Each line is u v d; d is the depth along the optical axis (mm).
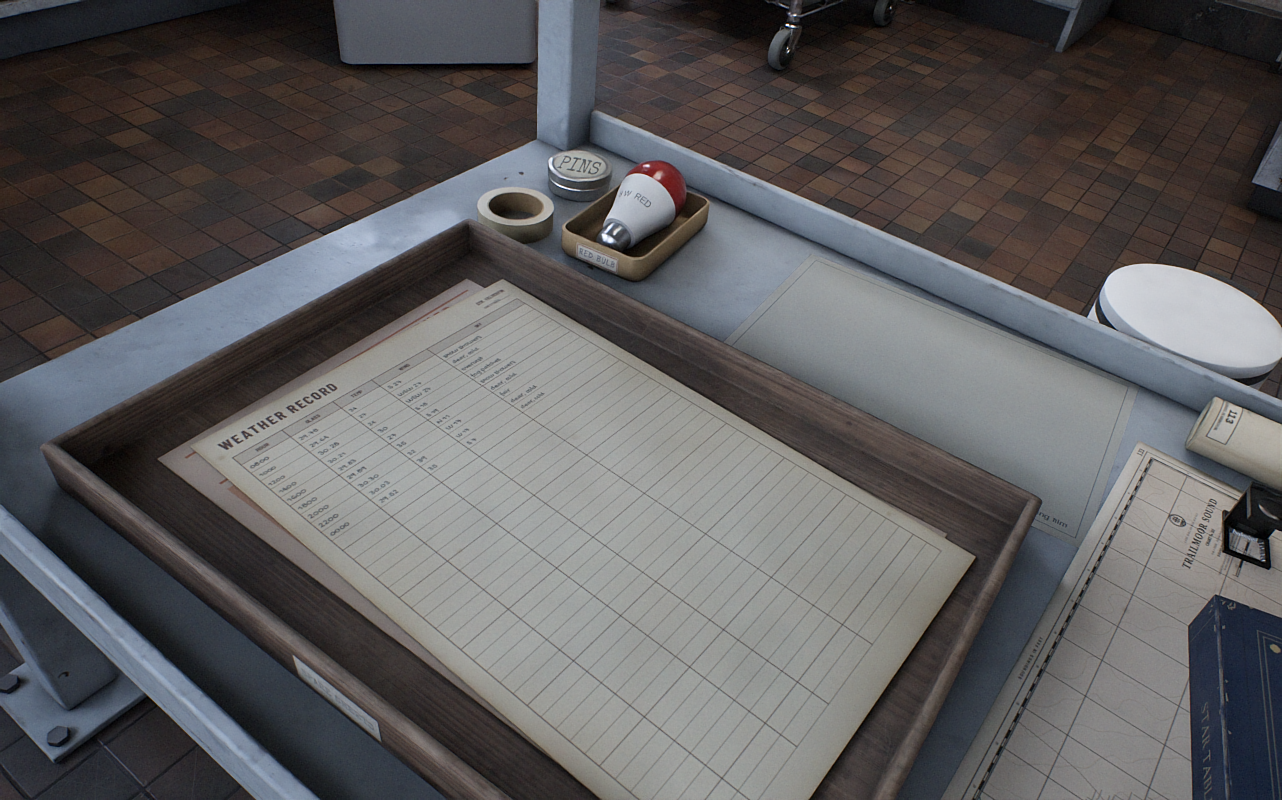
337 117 1584
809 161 1655
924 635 531
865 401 697
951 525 599
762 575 548
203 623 496
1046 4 2243
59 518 537
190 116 1530
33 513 538
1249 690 494
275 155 1464
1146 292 895
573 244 787
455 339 682
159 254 1233
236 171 1414
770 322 761
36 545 480
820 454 636
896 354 747
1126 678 534
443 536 544
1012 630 551
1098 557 602
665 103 1775
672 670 493
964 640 499
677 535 564
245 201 1354
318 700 470
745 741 467
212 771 729
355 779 442
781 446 634
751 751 463
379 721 435
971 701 511
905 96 1933
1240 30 2359
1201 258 1542
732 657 503
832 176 1620
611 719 468
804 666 504
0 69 1582
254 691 470
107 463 562
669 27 2088
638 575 538
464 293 729
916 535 585
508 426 619
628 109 1736
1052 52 2246
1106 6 2451
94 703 751
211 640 489
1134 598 578
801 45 2094
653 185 801
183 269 1214
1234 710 483
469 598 513
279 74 1686
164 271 1207
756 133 1718
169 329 673
